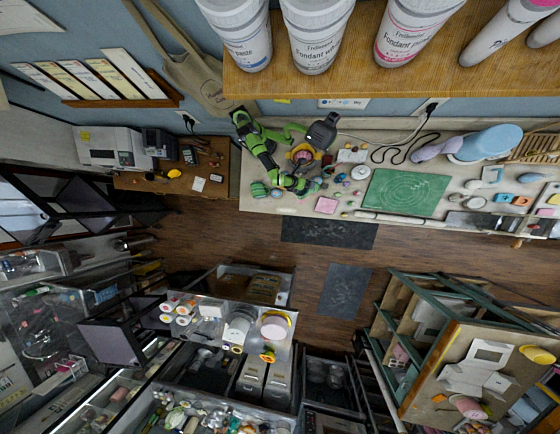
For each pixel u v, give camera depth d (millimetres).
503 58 282
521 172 690
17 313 1360
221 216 1943
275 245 1936
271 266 2029
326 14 217
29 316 1427
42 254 1412
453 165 722
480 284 1567
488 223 750
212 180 1031
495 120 595
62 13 355
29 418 1460
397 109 596
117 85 549
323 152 792
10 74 569
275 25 320
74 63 491
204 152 977
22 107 825
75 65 497
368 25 298
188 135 1030
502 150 566
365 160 772
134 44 416
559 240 1405
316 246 1854
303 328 2229
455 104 544
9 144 785
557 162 636
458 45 286
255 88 356
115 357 1318
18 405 1478
